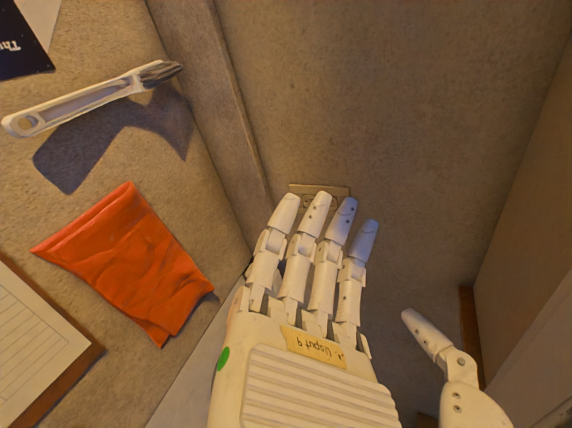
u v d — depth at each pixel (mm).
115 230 347
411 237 462
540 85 272
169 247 430
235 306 123
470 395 107
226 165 499
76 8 290
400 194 416
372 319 680
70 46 288
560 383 166
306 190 480
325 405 94
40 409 291
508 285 322
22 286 267
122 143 350
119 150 347
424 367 733
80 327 321
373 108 350
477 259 438
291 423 83
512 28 254
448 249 447
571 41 238
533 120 292
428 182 385
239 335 106
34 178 271
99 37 313
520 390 216
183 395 496
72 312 314
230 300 607
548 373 180
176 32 368
